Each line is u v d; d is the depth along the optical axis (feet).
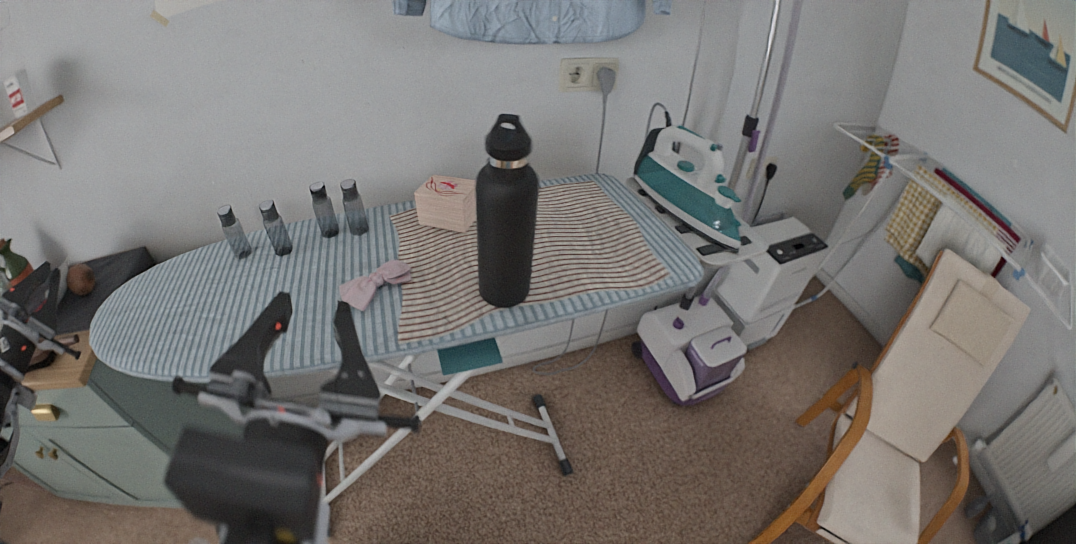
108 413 1.808
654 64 2.834
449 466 3.833
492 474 3.753
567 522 3.300
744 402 4.133
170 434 2.350
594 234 2.180
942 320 1.981
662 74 2.905
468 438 4.092
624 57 2.747
